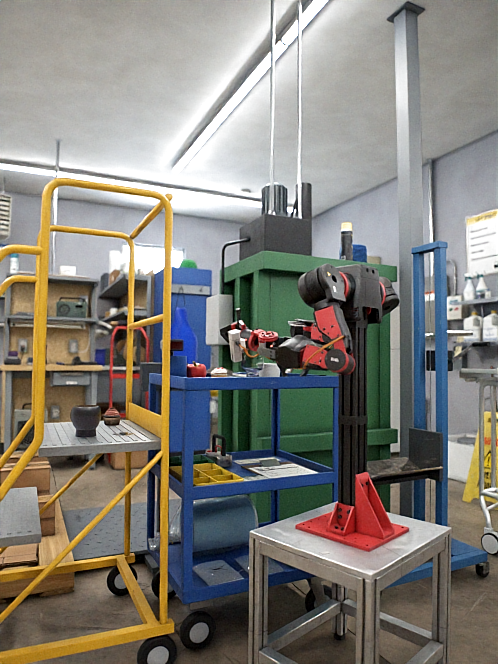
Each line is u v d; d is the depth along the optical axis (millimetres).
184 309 4547
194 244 7095
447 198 4824
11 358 3953
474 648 1580
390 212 5592
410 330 2691
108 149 4821
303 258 2517
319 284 1279
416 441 2322
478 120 4128
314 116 4130
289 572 1679
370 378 2756
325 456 2607
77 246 6392
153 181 5716
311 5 2721
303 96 3810
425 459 2265
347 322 1412
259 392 2445
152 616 1495
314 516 1528
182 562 1531
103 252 6534
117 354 5328
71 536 2408
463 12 2807
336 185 5799
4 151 4843
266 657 1327
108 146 4751
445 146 4665
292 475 1825
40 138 4559
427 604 1886
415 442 2327
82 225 6429
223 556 1877
